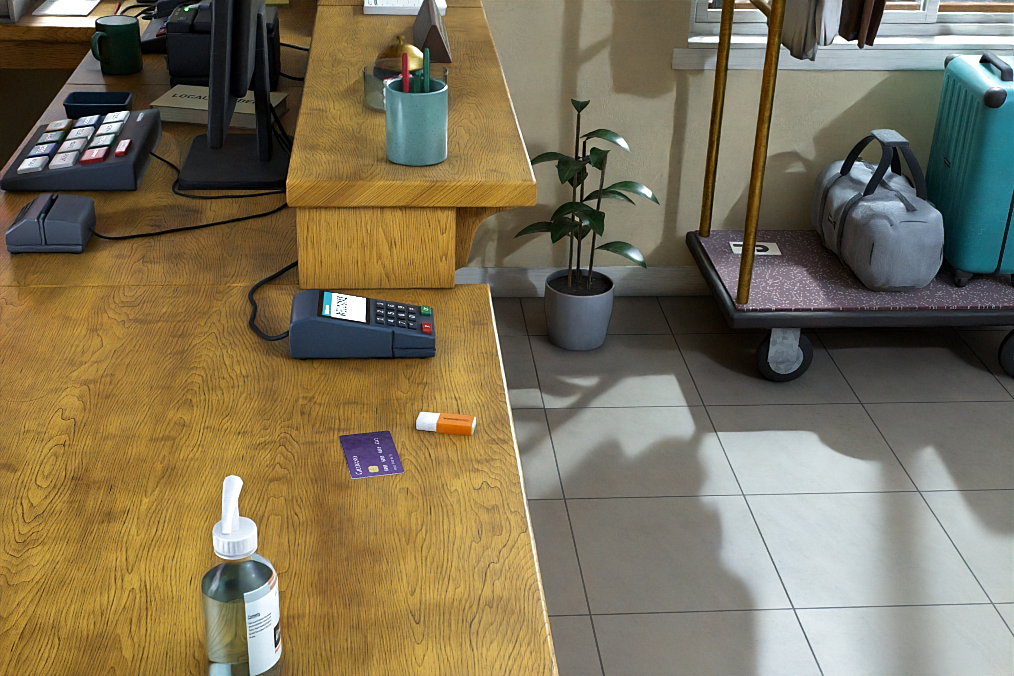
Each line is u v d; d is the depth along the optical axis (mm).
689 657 2513
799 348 3448
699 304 3916
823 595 2696
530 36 3582
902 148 3402
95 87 2519
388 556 1232
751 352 3650
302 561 1221
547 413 3315
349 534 1261
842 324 3355
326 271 1736
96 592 1172
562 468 3090
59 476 1334
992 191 3336
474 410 1478
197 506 1295
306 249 1720
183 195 2029
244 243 1877
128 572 1199
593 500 2975
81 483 1324
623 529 2879
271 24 2469
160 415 1447
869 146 3813
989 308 3396
